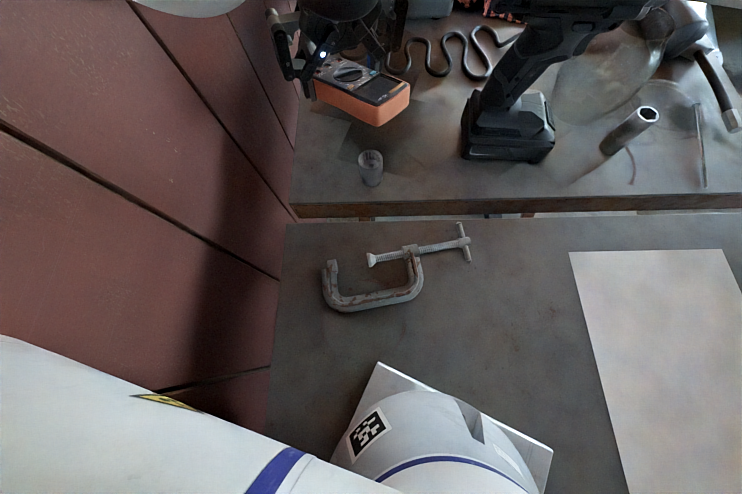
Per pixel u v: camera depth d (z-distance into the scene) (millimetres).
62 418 89
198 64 393
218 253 431
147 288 301
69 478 73
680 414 287
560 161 393
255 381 543
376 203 385
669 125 408
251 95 552
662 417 286
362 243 359
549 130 346
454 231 362
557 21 240
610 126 410
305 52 285
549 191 377
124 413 99
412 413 237
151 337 304
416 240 359
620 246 349
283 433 291
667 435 281
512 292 334
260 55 598
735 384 294
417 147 407
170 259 334
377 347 317
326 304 335
